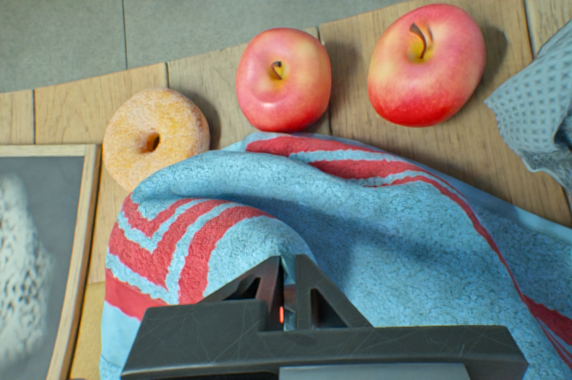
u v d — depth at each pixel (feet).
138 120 0.978
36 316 1.054
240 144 0.974
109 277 0.635
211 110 1.028
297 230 0.784
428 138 0.863
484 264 0.583
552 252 0.738
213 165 0.710
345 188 0.619
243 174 0.698
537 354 0.550
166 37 4.391
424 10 0.702
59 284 1.053
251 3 4.153
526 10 0.859
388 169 0.705
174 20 4.394
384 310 0.676
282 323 0.431
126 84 1.114
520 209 0.781
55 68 4.748
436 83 0.668
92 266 1.052
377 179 0.700
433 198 0.606
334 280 0.769
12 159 1.161
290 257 0.446
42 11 4.910
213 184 0.720
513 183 0.804
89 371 1.003
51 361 1.020
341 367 0.269
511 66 0.840
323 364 0.271
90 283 1.045
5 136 1.198
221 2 4.259
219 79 1.035
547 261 0.735
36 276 1.075
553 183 0.786
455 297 0.586
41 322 1.047
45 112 1.176
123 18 4.596
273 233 0.503
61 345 1.005
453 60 0.661
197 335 0.290
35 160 1.140
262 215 0.569
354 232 0.656
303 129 0.948
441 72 0.663
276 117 0.777
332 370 0.268
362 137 0.904
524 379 0.541
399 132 0.882
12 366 1.045
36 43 4.870
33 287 1.072
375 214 0.613
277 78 0.808
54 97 1.175
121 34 4.566
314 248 0.780
